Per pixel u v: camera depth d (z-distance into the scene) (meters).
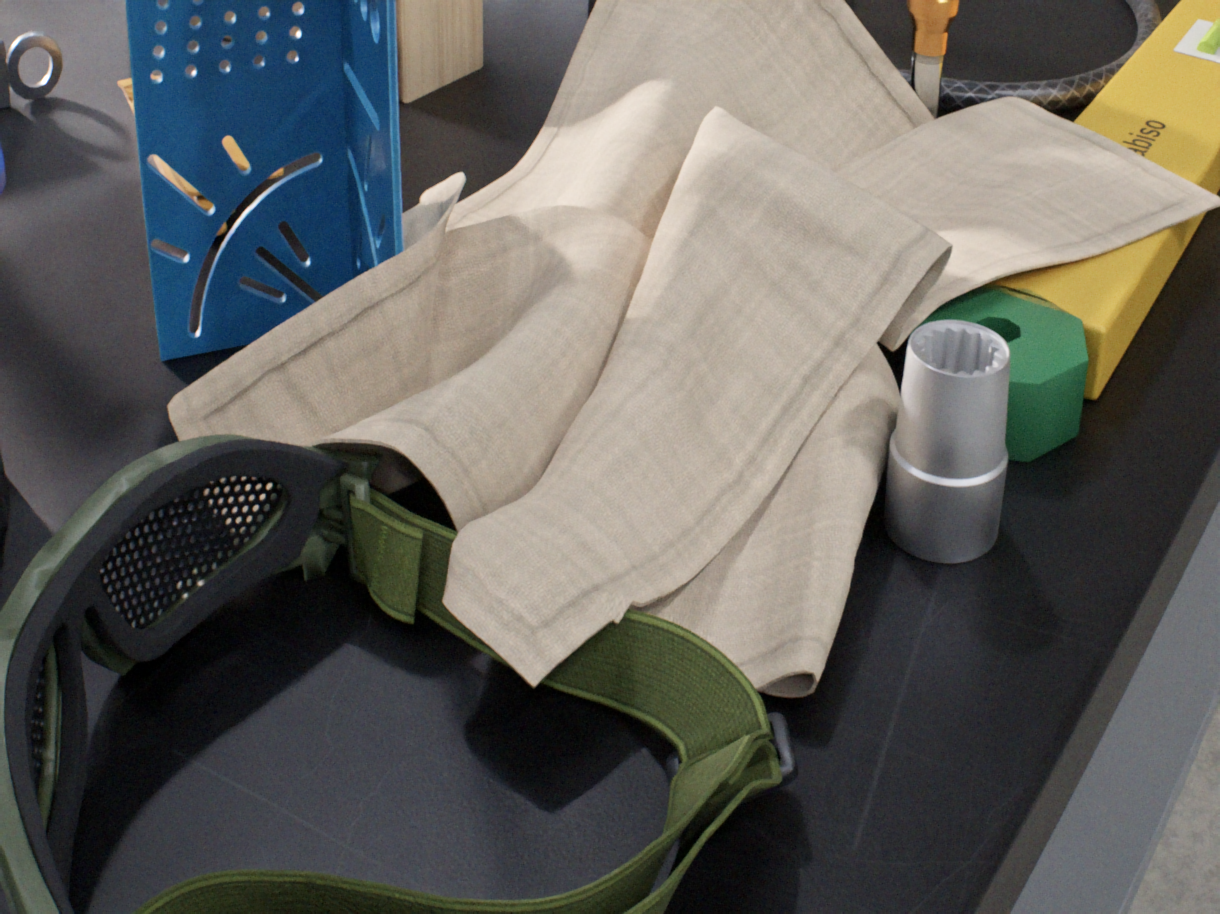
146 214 0.409
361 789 0.300
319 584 0.353
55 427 0.392
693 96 0.532
